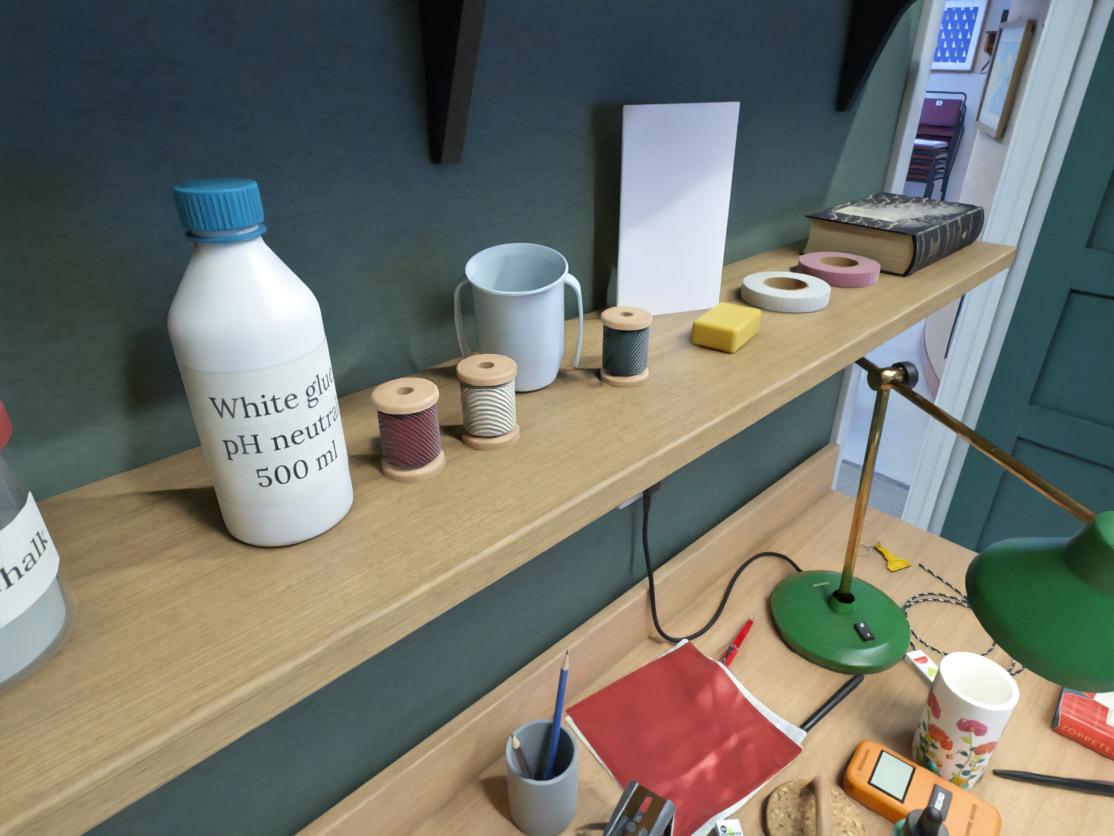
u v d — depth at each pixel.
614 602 0.843
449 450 0.429
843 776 0.739
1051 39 1.629
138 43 0.344
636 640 0.889
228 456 0.318
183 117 0.368
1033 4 2.821
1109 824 0.693
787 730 0.780
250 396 0.303
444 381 0.517
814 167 0.852
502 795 0.720
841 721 0.799
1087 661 0.549
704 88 0.656
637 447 0.432
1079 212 1.663
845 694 0.814
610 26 0.550
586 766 0.749
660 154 0.572
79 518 0.368
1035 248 1.753
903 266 0.743
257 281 0.296
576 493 0.388
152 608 0.310
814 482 1.146
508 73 0.499
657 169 0.578
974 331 1.964
